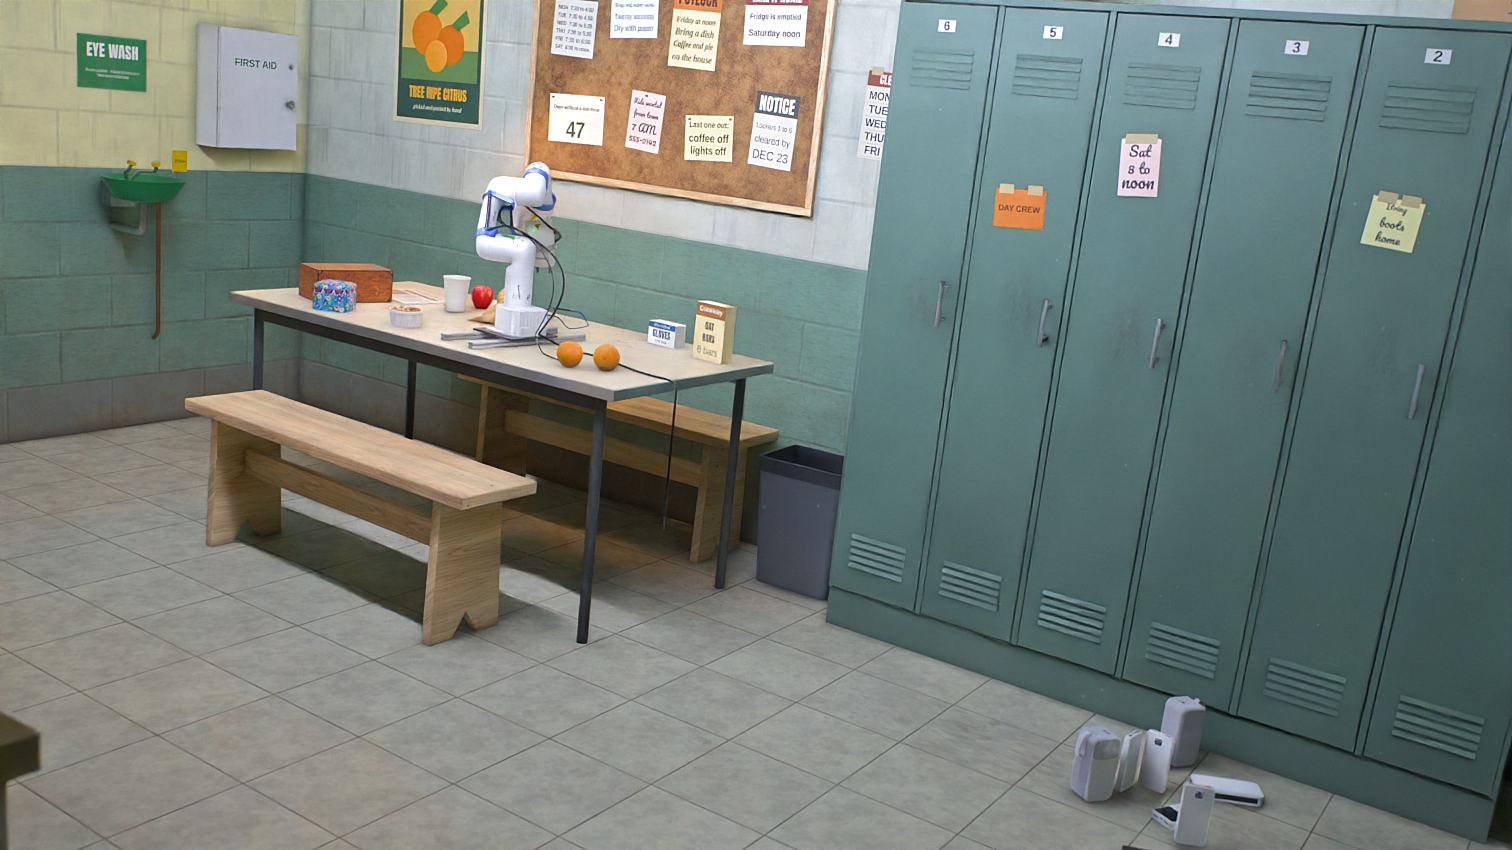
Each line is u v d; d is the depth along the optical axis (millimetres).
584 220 4989
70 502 4436
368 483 4981
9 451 4904
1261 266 3242
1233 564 3374
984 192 3612
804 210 4432
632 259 4887
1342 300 3151
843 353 4446
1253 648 3374
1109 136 3405
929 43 3644
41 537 4101
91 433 5236
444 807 2828
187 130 5326
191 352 5551
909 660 3871
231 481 4176
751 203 4544
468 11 5171
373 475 3646
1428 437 3090
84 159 5008
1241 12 3193
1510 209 2938
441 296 4695
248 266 5688
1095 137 3427
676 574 4371
